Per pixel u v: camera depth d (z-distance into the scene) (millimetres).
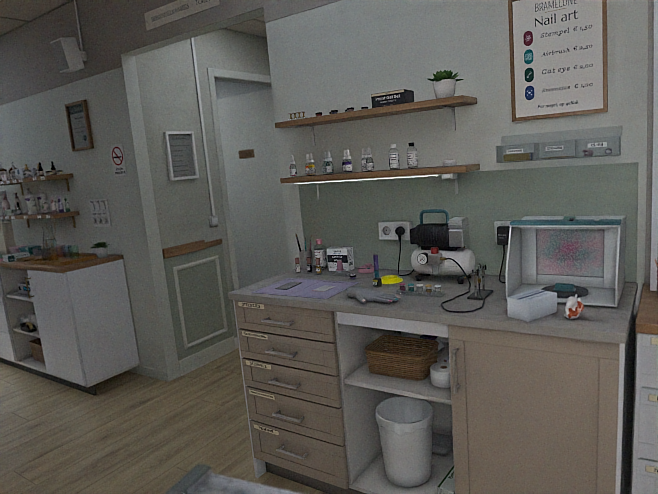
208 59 3747
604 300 1597
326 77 2358
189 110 3614
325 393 2002
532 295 1546
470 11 1944
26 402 3362
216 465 2466
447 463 2130
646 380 1437
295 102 2482
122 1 3045
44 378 3763
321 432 2050
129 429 2891
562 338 1451
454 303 1745
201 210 3733
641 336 1426
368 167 2173
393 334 2319
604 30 1694
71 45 3213
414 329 1745
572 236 1767
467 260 1972
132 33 3048
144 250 3394
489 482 1673
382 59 2185
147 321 3532
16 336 3875
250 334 2172
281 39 2457
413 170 2021
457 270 1992
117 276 3504
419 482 1999
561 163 1868
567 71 1788
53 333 3422
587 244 1744
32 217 3769
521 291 1778
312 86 2410
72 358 3337
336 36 2288
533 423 1550
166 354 3503
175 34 2846
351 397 2026
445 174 1952
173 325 3542
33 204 3839
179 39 2932
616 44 1699
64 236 3946
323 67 2356
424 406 2101
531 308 1497
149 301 3473
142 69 3283
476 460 1684
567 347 1448
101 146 3447
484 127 2000
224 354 3953
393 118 2210
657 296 1622
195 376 3577
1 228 4104
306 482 2245
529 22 1825
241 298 2135
